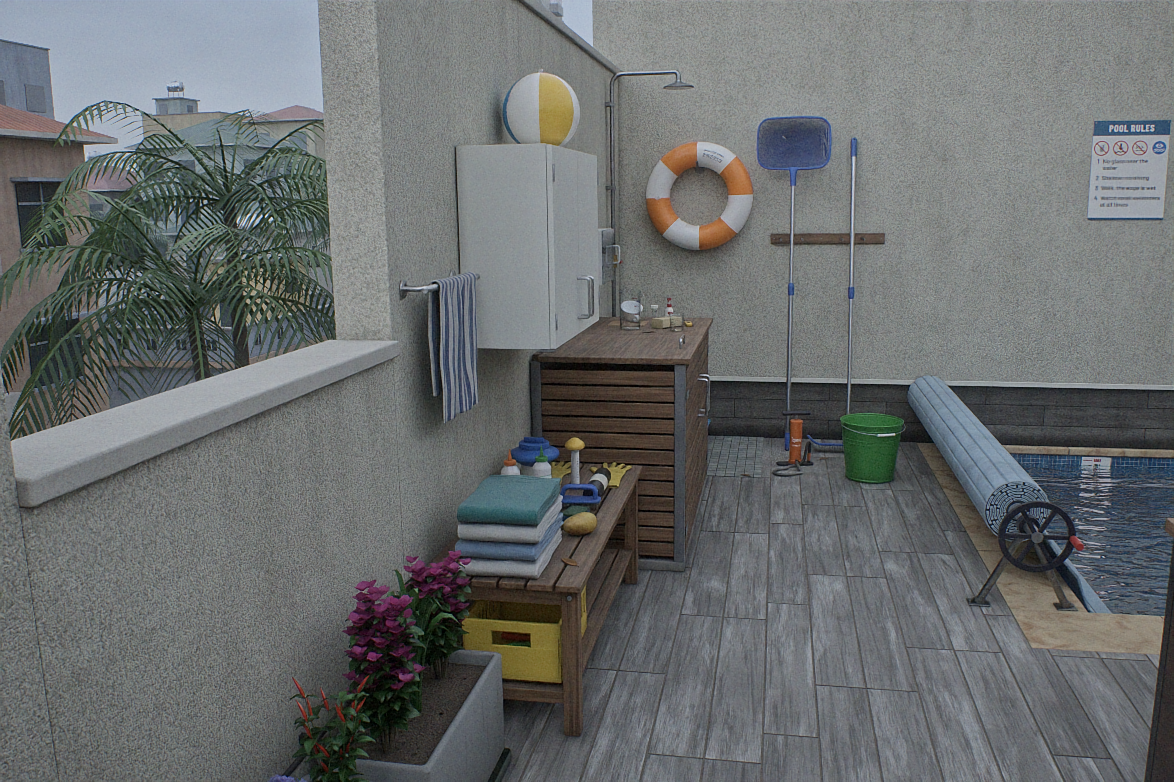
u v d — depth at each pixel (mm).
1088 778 2382
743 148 5625
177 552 1548
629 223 5832
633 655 3107
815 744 2573
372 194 2351
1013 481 3508
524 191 2824
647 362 3665
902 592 3566
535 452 3258
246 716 1763
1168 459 5485
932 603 3463
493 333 2923
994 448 3985
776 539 4155
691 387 3933
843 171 5543
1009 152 5354
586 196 3301
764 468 5261
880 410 5782
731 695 2841
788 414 5263
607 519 3049
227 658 1698
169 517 1526
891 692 2838
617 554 3657
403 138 2453
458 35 2851
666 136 5695
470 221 2872
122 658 1415
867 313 5665
